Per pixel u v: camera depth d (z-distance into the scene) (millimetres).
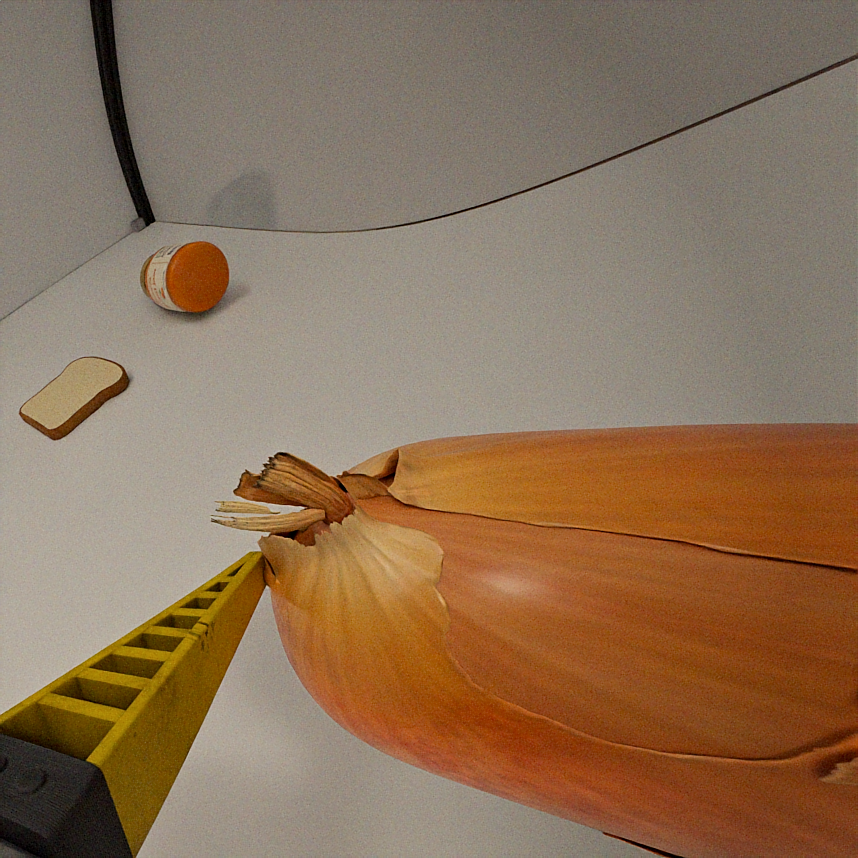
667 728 75
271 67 509
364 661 92
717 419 253
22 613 373
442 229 427
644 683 74
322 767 218
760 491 77
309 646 105
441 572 82
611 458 83
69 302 753
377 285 422
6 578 408
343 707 102
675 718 75
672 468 80
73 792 62
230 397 420
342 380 368
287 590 112
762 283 289
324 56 471
